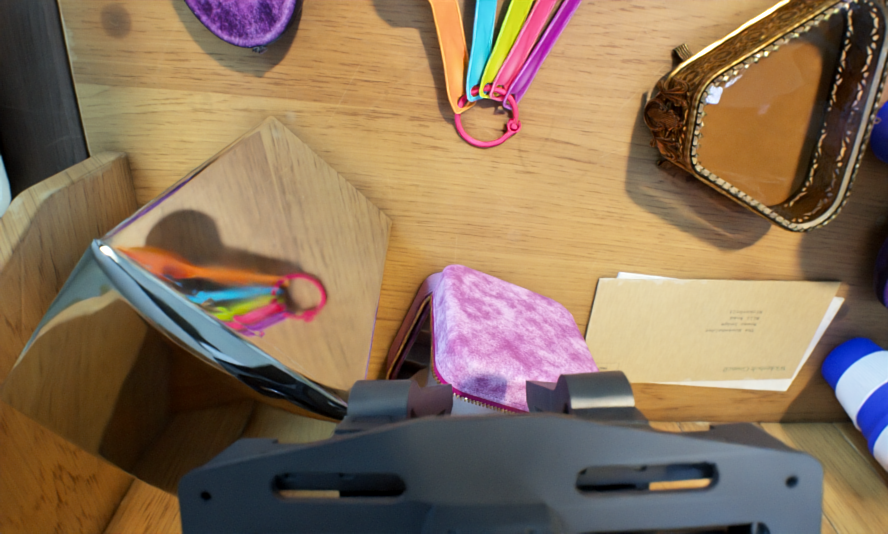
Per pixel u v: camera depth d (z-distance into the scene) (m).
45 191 0.239
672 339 0.396
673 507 0.098
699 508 0.098
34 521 0.233
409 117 0.301
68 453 0.262
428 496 0.102
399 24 0.274
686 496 0.098
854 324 0.404
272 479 0.105
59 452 0.254
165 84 0.284
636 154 0.319
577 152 0.317
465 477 0.102
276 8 0.241
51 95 0.439
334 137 0.306
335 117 0.299
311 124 0.301
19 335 0.222
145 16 0.265
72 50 0.271
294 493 0.342
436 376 0.244
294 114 0.297
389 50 0.281
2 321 0.210
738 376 0.422
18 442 0.222
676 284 0.368
